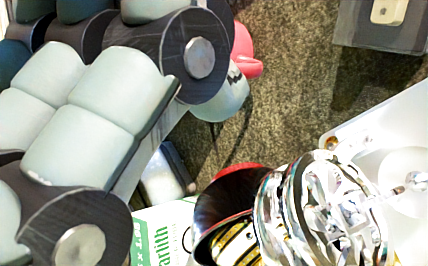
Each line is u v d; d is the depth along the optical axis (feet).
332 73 1.051
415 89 0.731
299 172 0.572
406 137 0.755
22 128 0.179
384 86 0.948
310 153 0.609
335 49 1.036
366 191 0.667
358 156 0.819
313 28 1.080
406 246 0.783
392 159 0.788
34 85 0.185
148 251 1.281
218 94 0.273
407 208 0.778
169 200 1.666
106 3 0.196
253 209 0.605
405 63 0.904
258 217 0.588
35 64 0.191
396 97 0.776
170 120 0.166
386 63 0.937
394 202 0.796
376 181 0.813
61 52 0.191
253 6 1.239
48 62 0.189
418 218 0.758
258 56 1.249
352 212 0.592
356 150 0.772
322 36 1.061
